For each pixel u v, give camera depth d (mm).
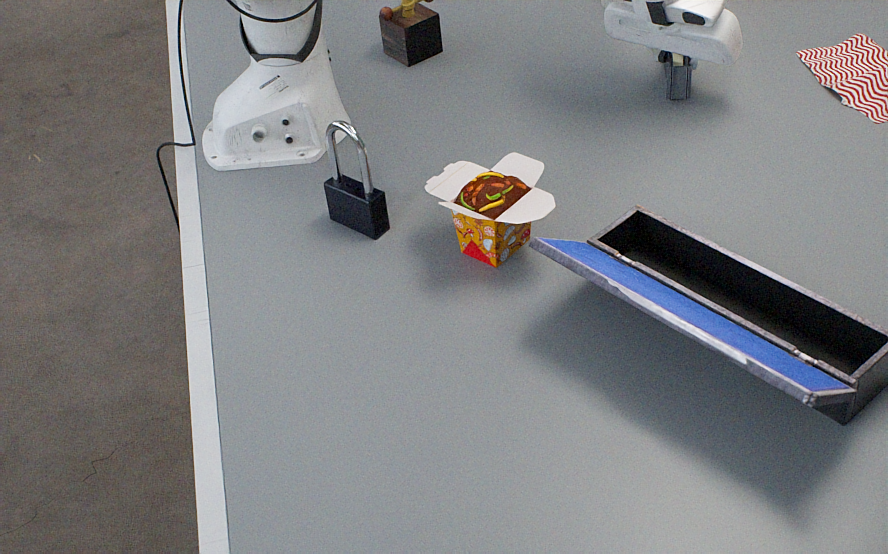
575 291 1374
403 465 1188
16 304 2600
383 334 1348
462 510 1136
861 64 1698
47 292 2623
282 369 1318
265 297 1422
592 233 1458
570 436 1197
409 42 1809
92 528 2073
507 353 1303
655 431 1191
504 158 1450
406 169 1610
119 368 2399
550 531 1106
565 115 1680
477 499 1144
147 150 3058
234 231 1535
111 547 2035
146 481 2148
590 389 1247
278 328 1374
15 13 3806
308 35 1573
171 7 2098
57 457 2218
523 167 1432
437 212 1525
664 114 1656
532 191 1400
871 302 1310
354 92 1790
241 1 1525
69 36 3634
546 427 1210
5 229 2836
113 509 2103
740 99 1668
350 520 1139
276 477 1192
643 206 1491
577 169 1570
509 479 1160
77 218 2843
